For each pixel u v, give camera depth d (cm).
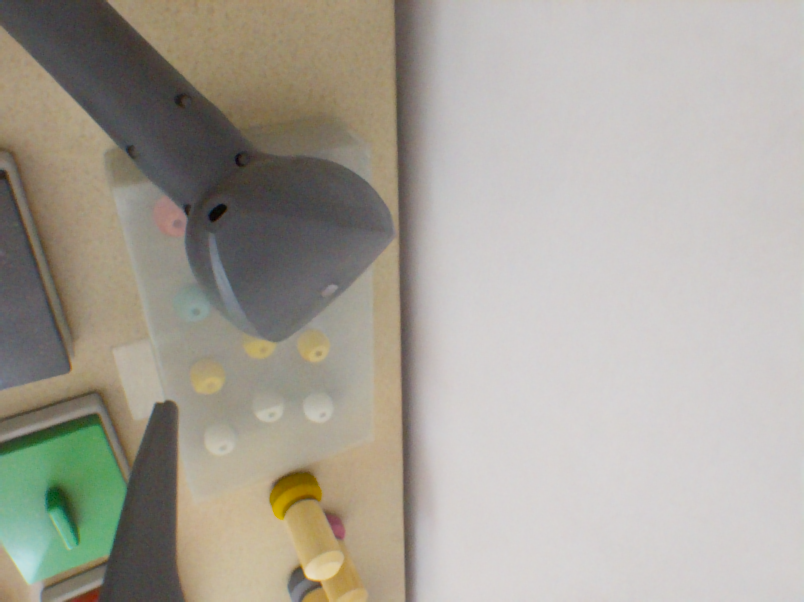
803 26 13.9
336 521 42.4
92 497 31.0
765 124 15.3
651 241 19.7
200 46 24.4
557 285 24.8
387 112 29.3
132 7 22.8
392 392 39.5
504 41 23.6
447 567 46.8
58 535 31.4
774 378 17.1
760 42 14.9
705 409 19.6
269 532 41.6
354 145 29.4
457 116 28.1
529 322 27.4
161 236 27.7
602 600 28.3
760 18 14.7
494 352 31.0
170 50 24.0
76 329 28.3
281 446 37.8
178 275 29.1
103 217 26.2
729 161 16.5
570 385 25.9
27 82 22.6
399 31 30.7
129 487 8.1
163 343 30.6
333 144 28.9
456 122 28.3
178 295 28.3
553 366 26.6
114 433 31.3
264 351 31.3
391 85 28.6
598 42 19.4
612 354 22.9
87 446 29.3
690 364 19.7
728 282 17.5
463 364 34.6
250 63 25.5
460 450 38.4
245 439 36.3
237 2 24.1
